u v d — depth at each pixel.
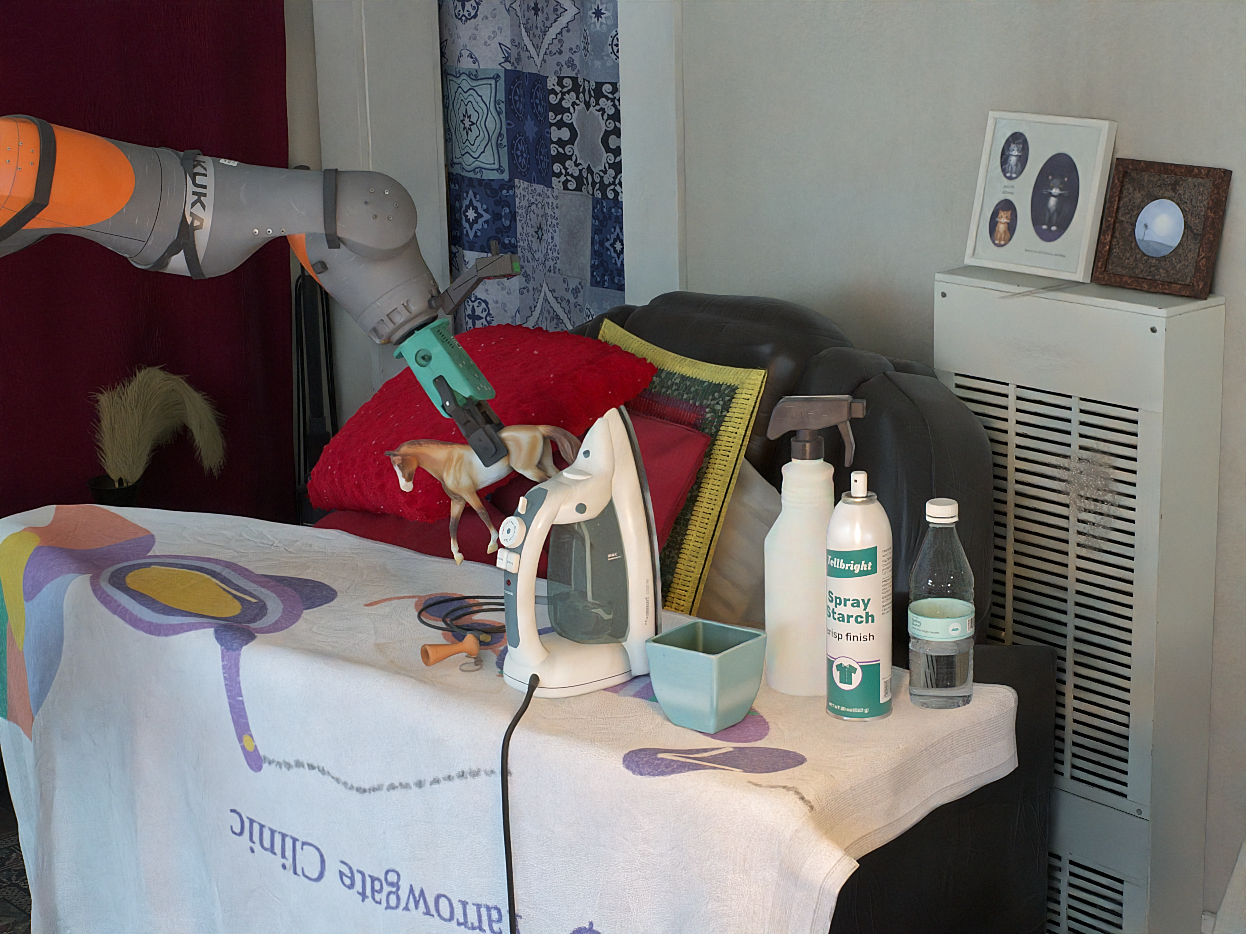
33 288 4.420
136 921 2.842
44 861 2.982
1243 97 3.156
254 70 4.665
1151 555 3.245
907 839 3.169
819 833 2.166
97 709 2.842
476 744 2.379
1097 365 3.255
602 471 2.451
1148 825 3.337
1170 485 3.226
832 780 2.223
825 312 3.820
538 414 3.143
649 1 3.971
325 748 2.546
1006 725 2.424
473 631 2.628
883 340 3.734
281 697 2.571
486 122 4.756
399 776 2.475
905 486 3.177
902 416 3.202
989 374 3.406
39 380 4.458
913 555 3.176
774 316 3.372
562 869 2.346
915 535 3.178
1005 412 3.397
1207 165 3.218
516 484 3.290
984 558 3.240
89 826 2.927
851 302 3.772
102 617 2.788
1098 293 3.265
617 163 4.446
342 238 2.706
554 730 2.355
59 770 2.938
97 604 2.800
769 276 3.903
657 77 3.990
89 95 4.431
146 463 4.628
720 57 3.896
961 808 3.233
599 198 4.503
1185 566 3.281
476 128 4.775
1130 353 3.209
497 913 2.416
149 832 2.783
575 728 2.366
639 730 2.357
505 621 2.454
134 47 4.473
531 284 4.800
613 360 3.208
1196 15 3.188
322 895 2.600
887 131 3.647
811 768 2.246
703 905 2.224
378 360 4.801
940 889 3.229
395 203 2.730
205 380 4.678
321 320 4.893
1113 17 3.290
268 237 2.692
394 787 2.484
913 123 3.604
